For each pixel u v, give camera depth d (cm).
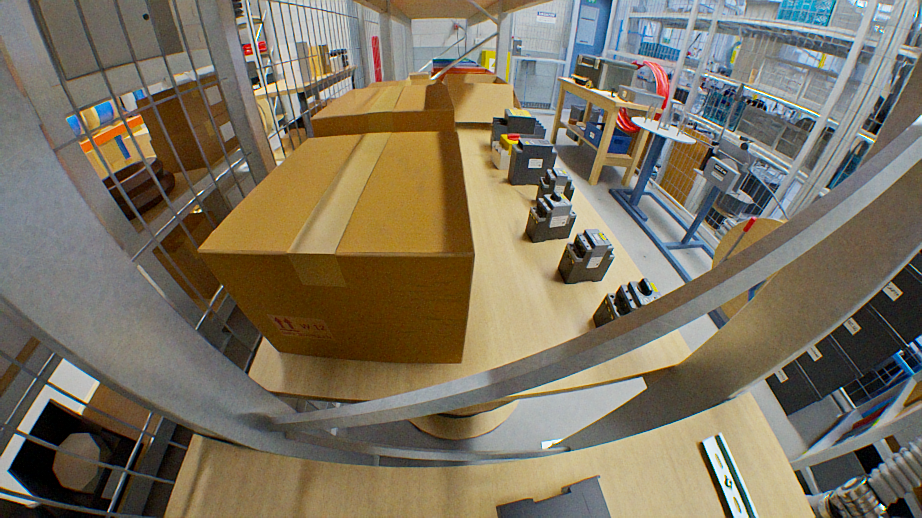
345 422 22.1
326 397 31.9
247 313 29.4
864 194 6.5
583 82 219.3
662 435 21.6
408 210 27.1
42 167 7.4
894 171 5.3
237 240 23.6
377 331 30.5
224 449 20.7
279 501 18.0
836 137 67.2
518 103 114.5
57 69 11.2
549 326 40.6
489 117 109.9
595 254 42.5
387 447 39.7
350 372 35.0
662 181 217.0
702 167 134.6
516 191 73.3
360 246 22.9
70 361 10.0
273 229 24.9
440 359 35.2
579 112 295.9
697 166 168.0
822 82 71.4
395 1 129.5
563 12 342.5
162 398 15.1
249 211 27.6
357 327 30.0
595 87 212.7
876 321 36.5
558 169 63.0
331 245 23.0
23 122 6.0
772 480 14.3
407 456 40.5
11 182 5.7
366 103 54.6
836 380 47.6
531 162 71.1
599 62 200.4
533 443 80.5
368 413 20.7
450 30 365.8
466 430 83.8
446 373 35.2
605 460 20.8
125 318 13.1
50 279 8.0
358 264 23.1
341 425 22.4
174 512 14.6
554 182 61.8
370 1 87.0
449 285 24.8
